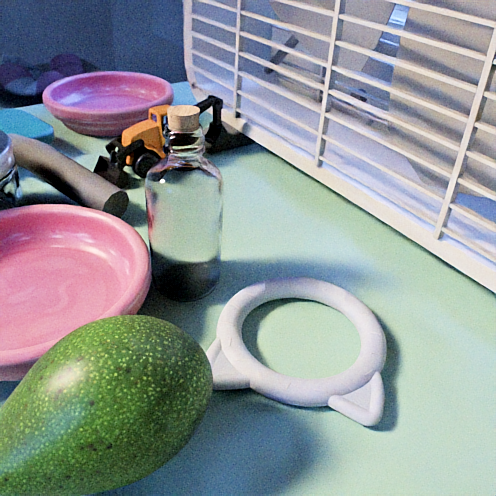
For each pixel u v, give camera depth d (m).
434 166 0.279
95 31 1.060
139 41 0.981
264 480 0.188
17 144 0.355
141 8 0.933
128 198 0.333
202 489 0.184
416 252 0.322
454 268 0.310
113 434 0.151
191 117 0.223
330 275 0.297
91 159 0.410
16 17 0.958
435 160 0.303
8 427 0.156
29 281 0.263
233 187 0.382
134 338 0.163
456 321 0.269
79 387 0.152
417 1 0.278
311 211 0.358
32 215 0.284
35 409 0.153
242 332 0.254
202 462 0.193
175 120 0.224
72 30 1.032
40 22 0.988
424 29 0.281
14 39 0.976
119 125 0.434
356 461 0.197
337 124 0.439
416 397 0.225
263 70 0.522
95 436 0.150
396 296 0.284
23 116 0.410
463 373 0.238
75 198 0.330
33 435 0.151
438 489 0.188
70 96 0.494
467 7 0.260
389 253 0.320
